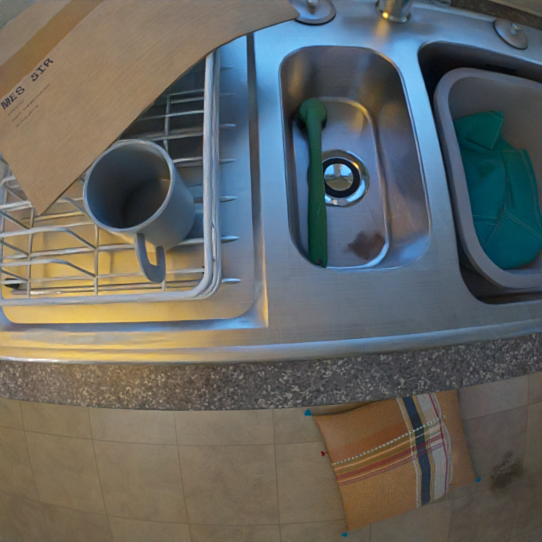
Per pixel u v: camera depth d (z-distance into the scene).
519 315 0.401
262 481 1.240
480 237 0.558
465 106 0.547
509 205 0.587
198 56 0.310
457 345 0.400
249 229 0.419
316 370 0.397
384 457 1.116
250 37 0.446
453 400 1.183
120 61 0.315
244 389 0.395
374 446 1.129
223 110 0.436
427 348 0.399
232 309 0.409
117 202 0.368
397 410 1.163
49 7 0.324
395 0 0.407
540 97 0.490
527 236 0.567
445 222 0.414
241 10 0.326
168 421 1.265
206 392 0.394
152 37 0.314
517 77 0.478
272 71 0.436
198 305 0.409
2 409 1.257
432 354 0.399
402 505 1.110
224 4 0.322
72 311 0.408
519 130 0.580
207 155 0.301
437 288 0.405
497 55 0.456
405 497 1.104
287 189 0.420
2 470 1.222
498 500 1.217
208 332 0.399
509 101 0.519
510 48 0.450
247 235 0.418
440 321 0.401
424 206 0.425
